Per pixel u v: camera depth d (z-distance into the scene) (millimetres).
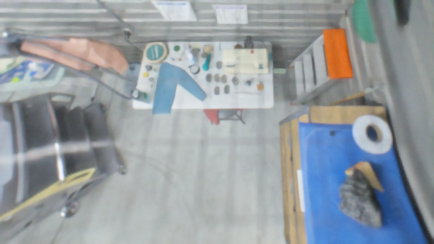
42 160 1916
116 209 2360
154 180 2436
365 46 1490
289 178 2028
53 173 1880
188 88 2092
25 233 2366
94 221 2342
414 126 439
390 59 496
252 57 1944
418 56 1034
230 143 2580
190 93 2081
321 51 2067
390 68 488
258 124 2664
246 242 2253
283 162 2405
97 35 2211
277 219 370
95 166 2171
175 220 2312
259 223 2301
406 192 1080
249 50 1971
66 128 2184
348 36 1754
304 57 2368
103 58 1698
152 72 2169
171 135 2610
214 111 2271
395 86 472
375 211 949
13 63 2080
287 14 1838
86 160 2211
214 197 2377
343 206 1011
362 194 932
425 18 972
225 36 2247
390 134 1120
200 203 2358
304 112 1315
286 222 2211
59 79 2025
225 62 1954
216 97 2078
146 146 2563
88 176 2040
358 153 1132
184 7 1722
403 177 1146
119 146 2564
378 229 369
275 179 2443
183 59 2224
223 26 2040
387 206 1057
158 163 2497
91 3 1680
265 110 2729
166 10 1763
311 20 1957
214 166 2487
